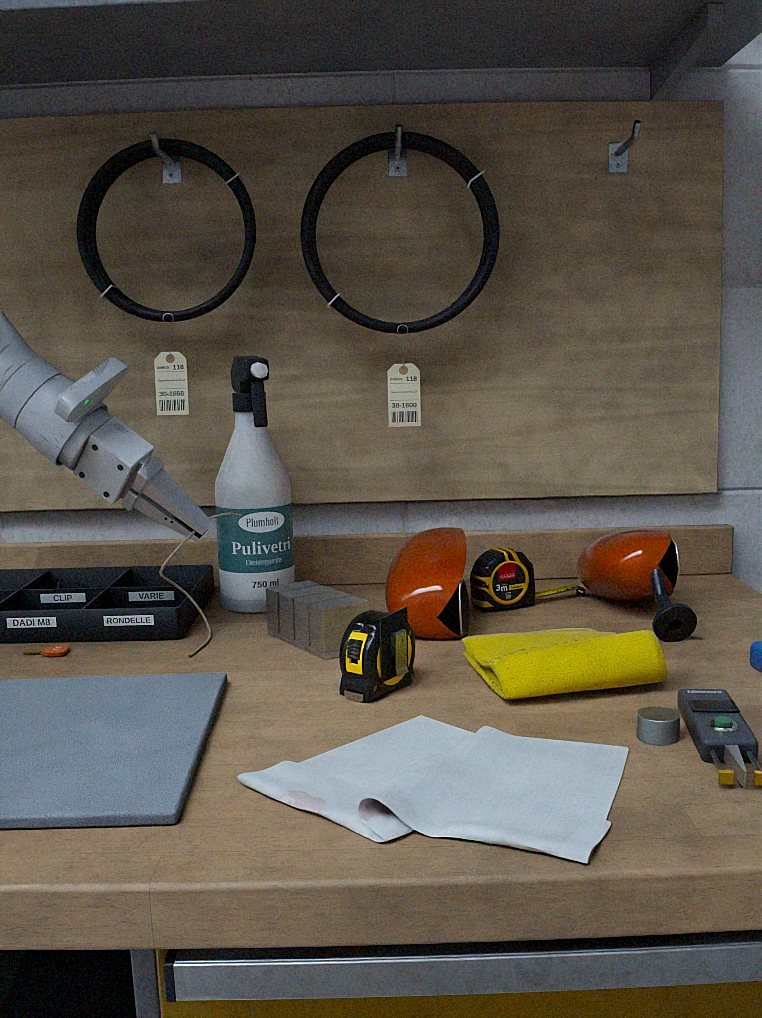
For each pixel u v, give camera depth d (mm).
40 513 1176
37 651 916
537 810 577
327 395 1141
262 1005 553
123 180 1100
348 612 892
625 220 1111
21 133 1090
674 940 527
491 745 661
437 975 519
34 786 606
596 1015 556
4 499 1157
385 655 776
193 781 634
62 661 896
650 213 1110
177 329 1127
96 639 955
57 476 1153
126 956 832
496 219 1059
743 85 1103
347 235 1112
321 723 731
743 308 1143
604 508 1180
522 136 1096
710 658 857
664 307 1127
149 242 1111
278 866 524
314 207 1067
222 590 1064
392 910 510
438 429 1148
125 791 598
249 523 1031
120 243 1111
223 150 1096
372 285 1121
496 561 1022
